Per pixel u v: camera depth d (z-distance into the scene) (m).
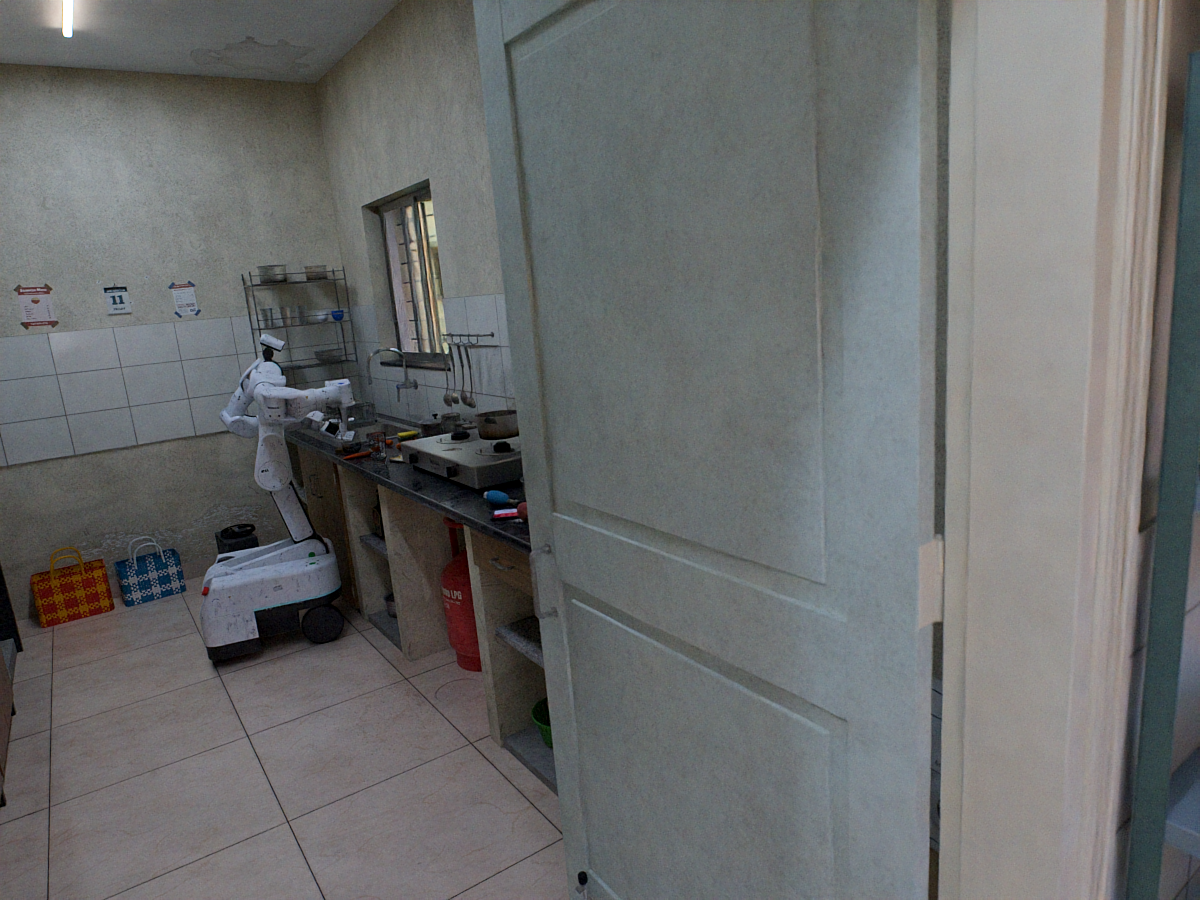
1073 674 0.775
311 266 4.587
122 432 4.286
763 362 1.006
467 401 3.444
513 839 2.170
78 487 4.208
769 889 1.206
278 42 3.871
